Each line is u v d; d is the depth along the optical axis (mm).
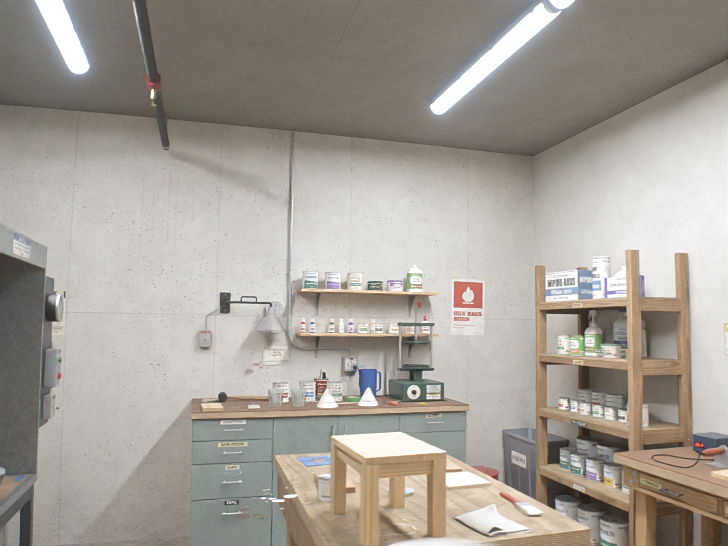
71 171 3719
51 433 3569
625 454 2749
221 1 2465
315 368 4072
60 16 2433
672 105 3265
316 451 3418
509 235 4586
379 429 3536
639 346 2988
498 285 4524
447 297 4395
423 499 1829
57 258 3657
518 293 4569
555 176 4381
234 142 4032
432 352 4005
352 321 4061
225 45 2866
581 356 3450
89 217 3730
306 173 4161
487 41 2799
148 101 3600
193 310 3870
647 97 3434
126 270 3770
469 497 1852
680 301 3087
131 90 3426
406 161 4386
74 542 3555
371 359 4191
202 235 3924
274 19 2616
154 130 3886
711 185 2992
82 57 2857
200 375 3851
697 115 3089
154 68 2586
